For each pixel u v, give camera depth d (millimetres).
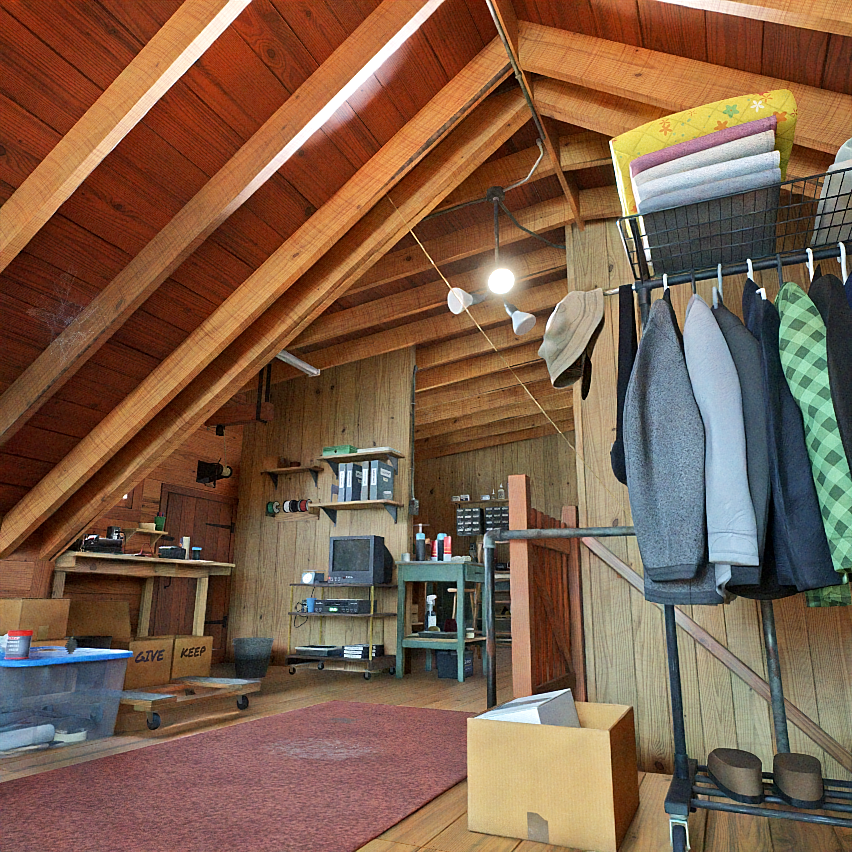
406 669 4685
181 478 5102
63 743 2377
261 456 5664
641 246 1859
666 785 1931
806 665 2778
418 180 2874
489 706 2237
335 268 2955
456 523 8187
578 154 3117
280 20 2118
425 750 2312
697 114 1675
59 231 2259
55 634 2914
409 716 2973
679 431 1464
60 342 2558
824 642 2770
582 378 1822
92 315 2514
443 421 7285
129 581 4569
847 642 2737
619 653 3096
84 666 3438
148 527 4615
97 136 1958
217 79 2153
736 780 1381
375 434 5229
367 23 2254
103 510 3297
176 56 1885
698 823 1603
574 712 1829
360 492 5012
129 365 2885
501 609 7826
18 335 2480
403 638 4522
